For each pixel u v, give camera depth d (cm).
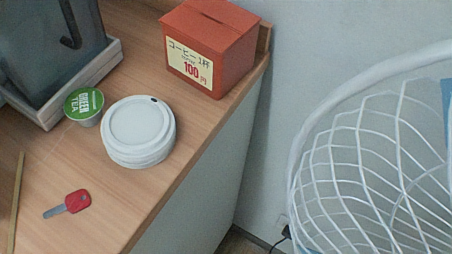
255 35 41.1
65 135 39.9
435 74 37.7
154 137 36.8
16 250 32.0
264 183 81.8
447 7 31.4
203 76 41.1
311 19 42.4
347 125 52.7
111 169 37.7
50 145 39.0
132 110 38.5
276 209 88.9
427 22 33.9
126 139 36.5
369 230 71.6
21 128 40.1
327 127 55.6
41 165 37.5
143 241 39.5
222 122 43.5
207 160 47.7
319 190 70.9
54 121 39.5
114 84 44.4
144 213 35.1
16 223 33.5
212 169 52.8
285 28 45.8
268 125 64.1
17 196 35.0
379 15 36.8
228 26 38.7
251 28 39.0
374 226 69.4
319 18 41.7
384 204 61.9
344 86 16.8
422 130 44.8
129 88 44.1
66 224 33.9
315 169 66.1
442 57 11.6
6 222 33.5
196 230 64.6
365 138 52.5
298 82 51.9
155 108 38.8
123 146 35.6
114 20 51.5
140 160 36.3
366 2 36.5
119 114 38.1
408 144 48.1
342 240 81.9
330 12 40.1
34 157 38.0
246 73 45.7
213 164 51.8
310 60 47.5
